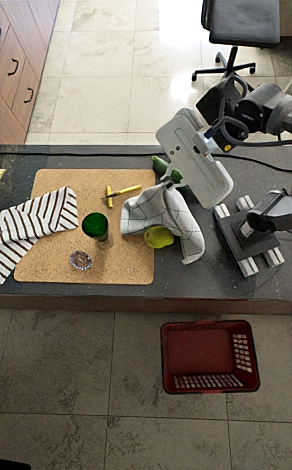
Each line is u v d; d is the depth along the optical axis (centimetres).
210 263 67.4
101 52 218.1
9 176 78.8
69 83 205.4
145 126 187.3
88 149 81.9
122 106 195.0
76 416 122.9
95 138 184.3
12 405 125.2
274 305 79.0
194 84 201.9
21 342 135.5
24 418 123.1
